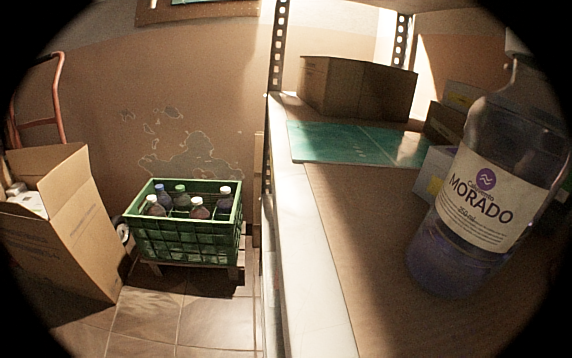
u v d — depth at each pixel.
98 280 0.725
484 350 0.068
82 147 0.642
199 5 0.617
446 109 0.311
